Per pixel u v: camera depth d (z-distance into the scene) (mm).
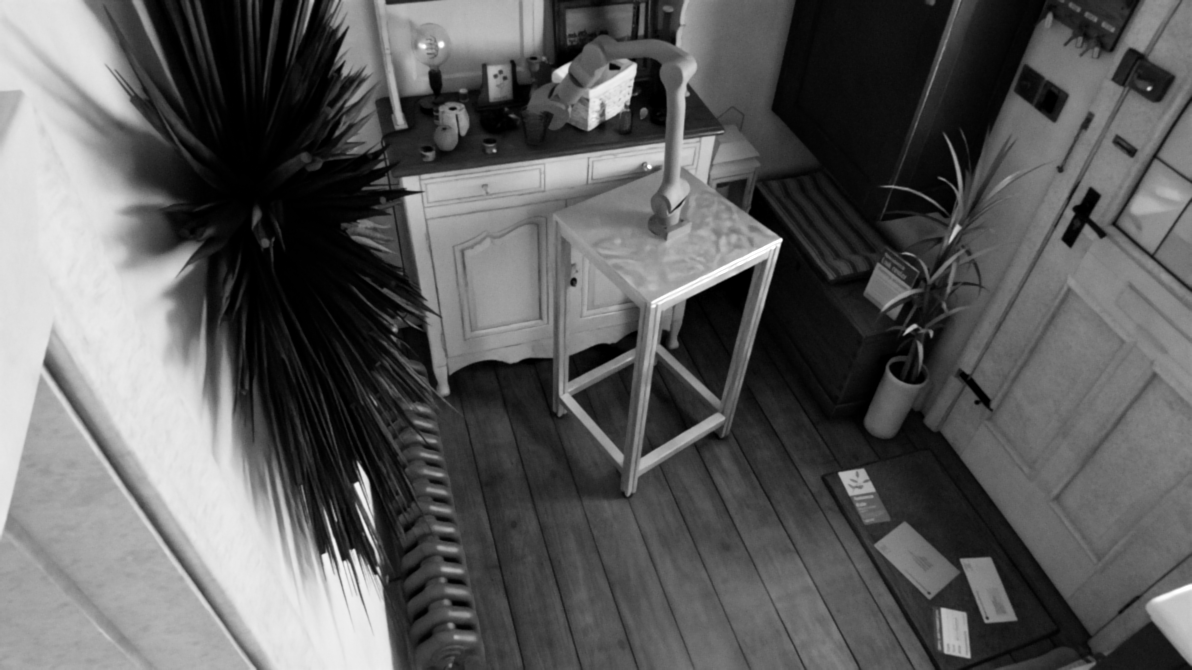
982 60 2124
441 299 2528
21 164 290
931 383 2819
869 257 2744
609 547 2460
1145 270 1904
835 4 2445
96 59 460
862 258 2738
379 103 2391
